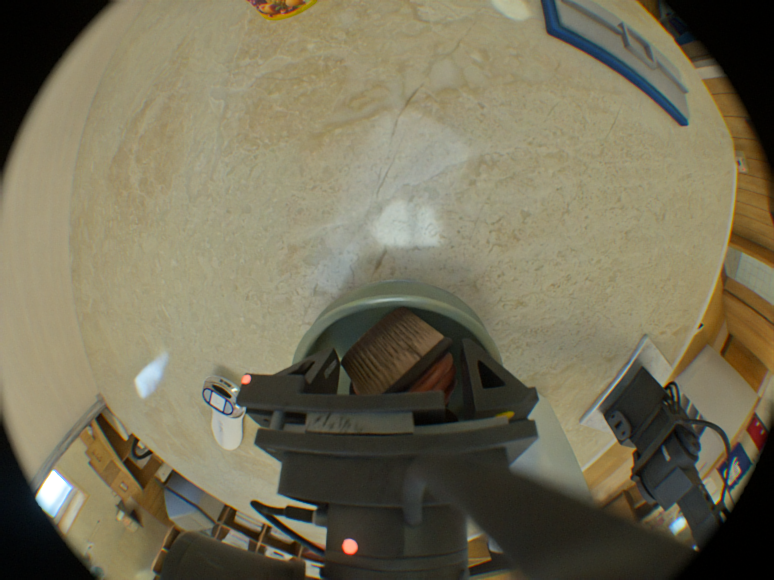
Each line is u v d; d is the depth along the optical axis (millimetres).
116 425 776
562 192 195
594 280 220
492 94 170
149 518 1165
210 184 218
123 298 287
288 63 169
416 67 168
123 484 749
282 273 246
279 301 258
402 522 63
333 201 219
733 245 399
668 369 240
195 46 146
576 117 164
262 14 129
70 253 275
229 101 183
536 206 203
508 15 126
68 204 222
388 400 93
